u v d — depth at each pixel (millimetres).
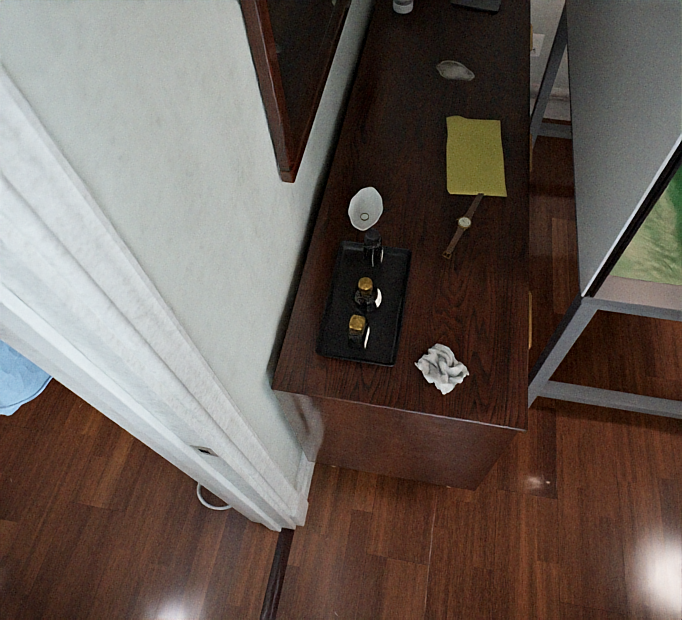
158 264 619
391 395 1077
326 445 1412
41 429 1855
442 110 1522
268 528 1687
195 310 736
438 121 1498
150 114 563
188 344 687
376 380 1094
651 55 951
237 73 778
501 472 1774
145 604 1579
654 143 887
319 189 1418
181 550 1655
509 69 1617
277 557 1641
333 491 1744
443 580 1609
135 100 533
